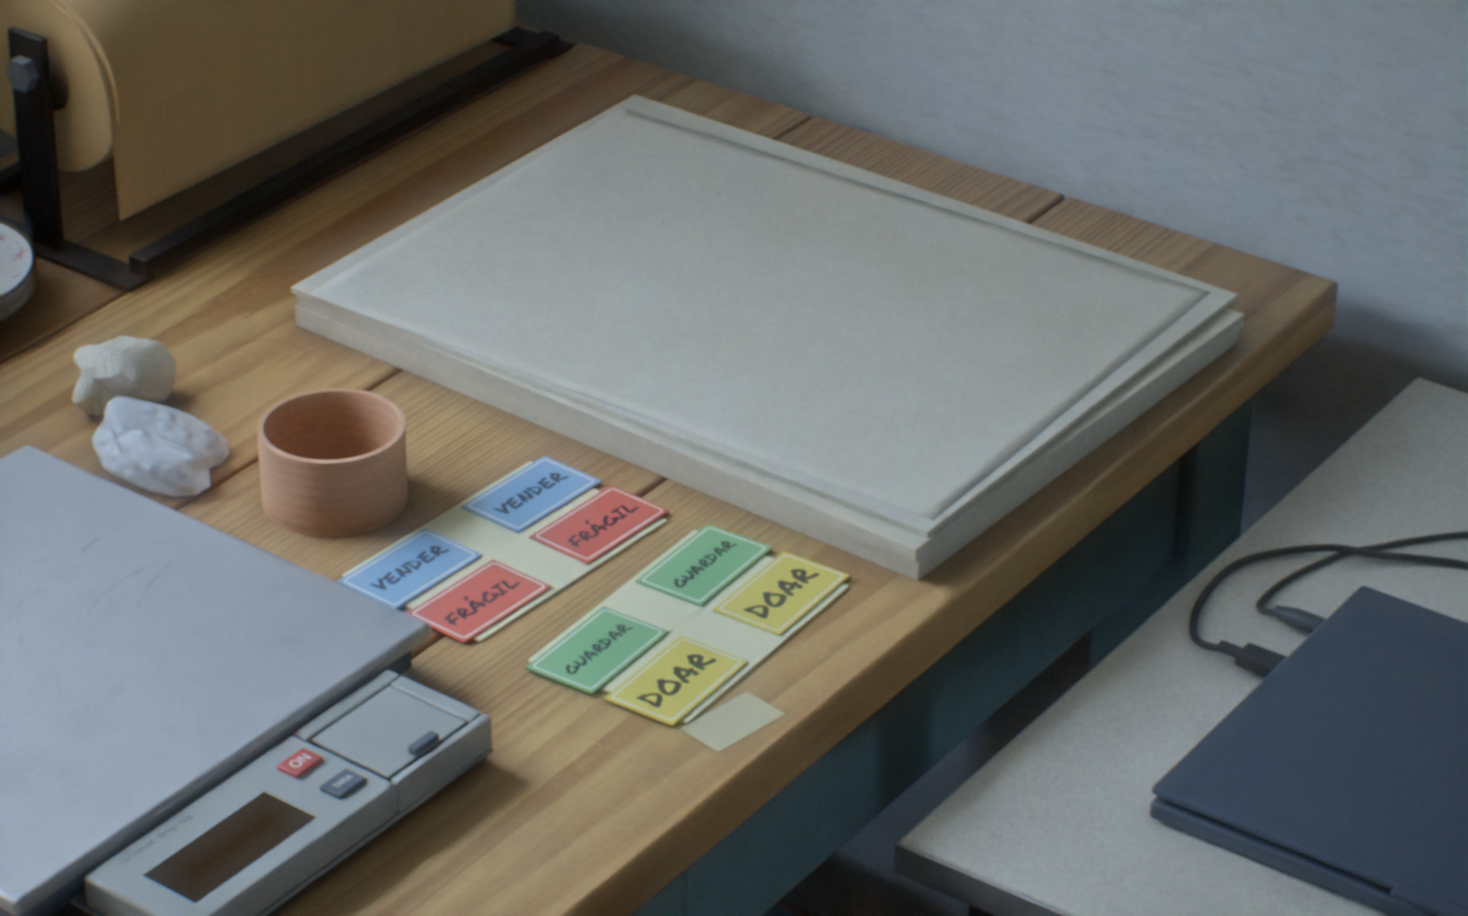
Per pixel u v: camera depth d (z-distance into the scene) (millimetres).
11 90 2292
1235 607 2085
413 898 1751
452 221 2294
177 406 2149
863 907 2871
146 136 2270
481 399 2156
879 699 1944
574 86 2528
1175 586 2343
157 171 2287
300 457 2084
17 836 1732
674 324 2182
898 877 2834
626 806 1817
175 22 2269
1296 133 2331
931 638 1973
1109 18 2379
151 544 1956
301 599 1912
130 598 1910
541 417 2129
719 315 2192
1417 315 2334
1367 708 1959
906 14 2476
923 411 2098
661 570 1997
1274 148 2346
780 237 2279
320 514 2020
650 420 2086
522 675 1914
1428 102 2263
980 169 2425
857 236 2281
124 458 2059
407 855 1780
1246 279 2297
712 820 1833
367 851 1783
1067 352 2158
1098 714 1993
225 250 2317
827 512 2011
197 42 2283
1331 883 1852
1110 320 2192
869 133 2470
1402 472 2215
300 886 1744
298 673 1853
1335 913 1844
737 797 1847
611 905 1775
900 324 2185
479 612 1959
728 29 2574
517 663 1924
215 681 1846
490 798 1821
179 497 2062
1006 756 1959
